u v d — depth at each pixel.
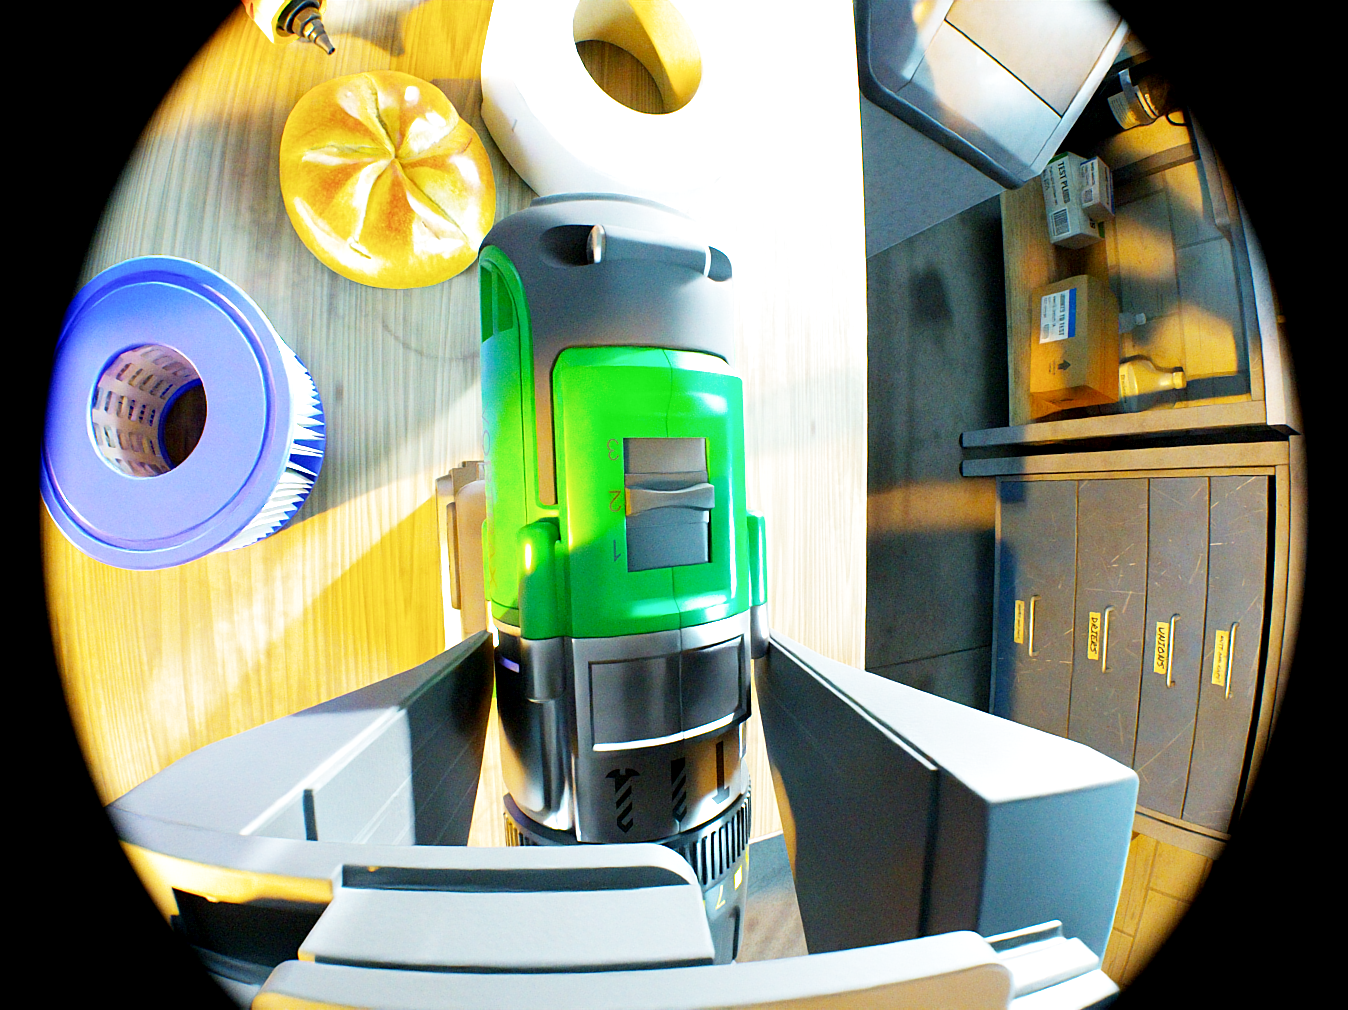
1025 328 1.513
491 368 0.104
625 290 0.095
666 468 0.098
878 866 0.069
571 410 0.092
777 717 0.109
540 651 0.093
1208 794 0.993
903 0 0.605
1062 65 0.653
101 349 0.163
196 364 0.178
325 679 0.266
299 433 0.208
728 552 0.103
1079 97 0.689
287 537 0.258
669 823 0.100
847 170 0.410
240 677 0.248
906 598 1.549
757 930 1.345
